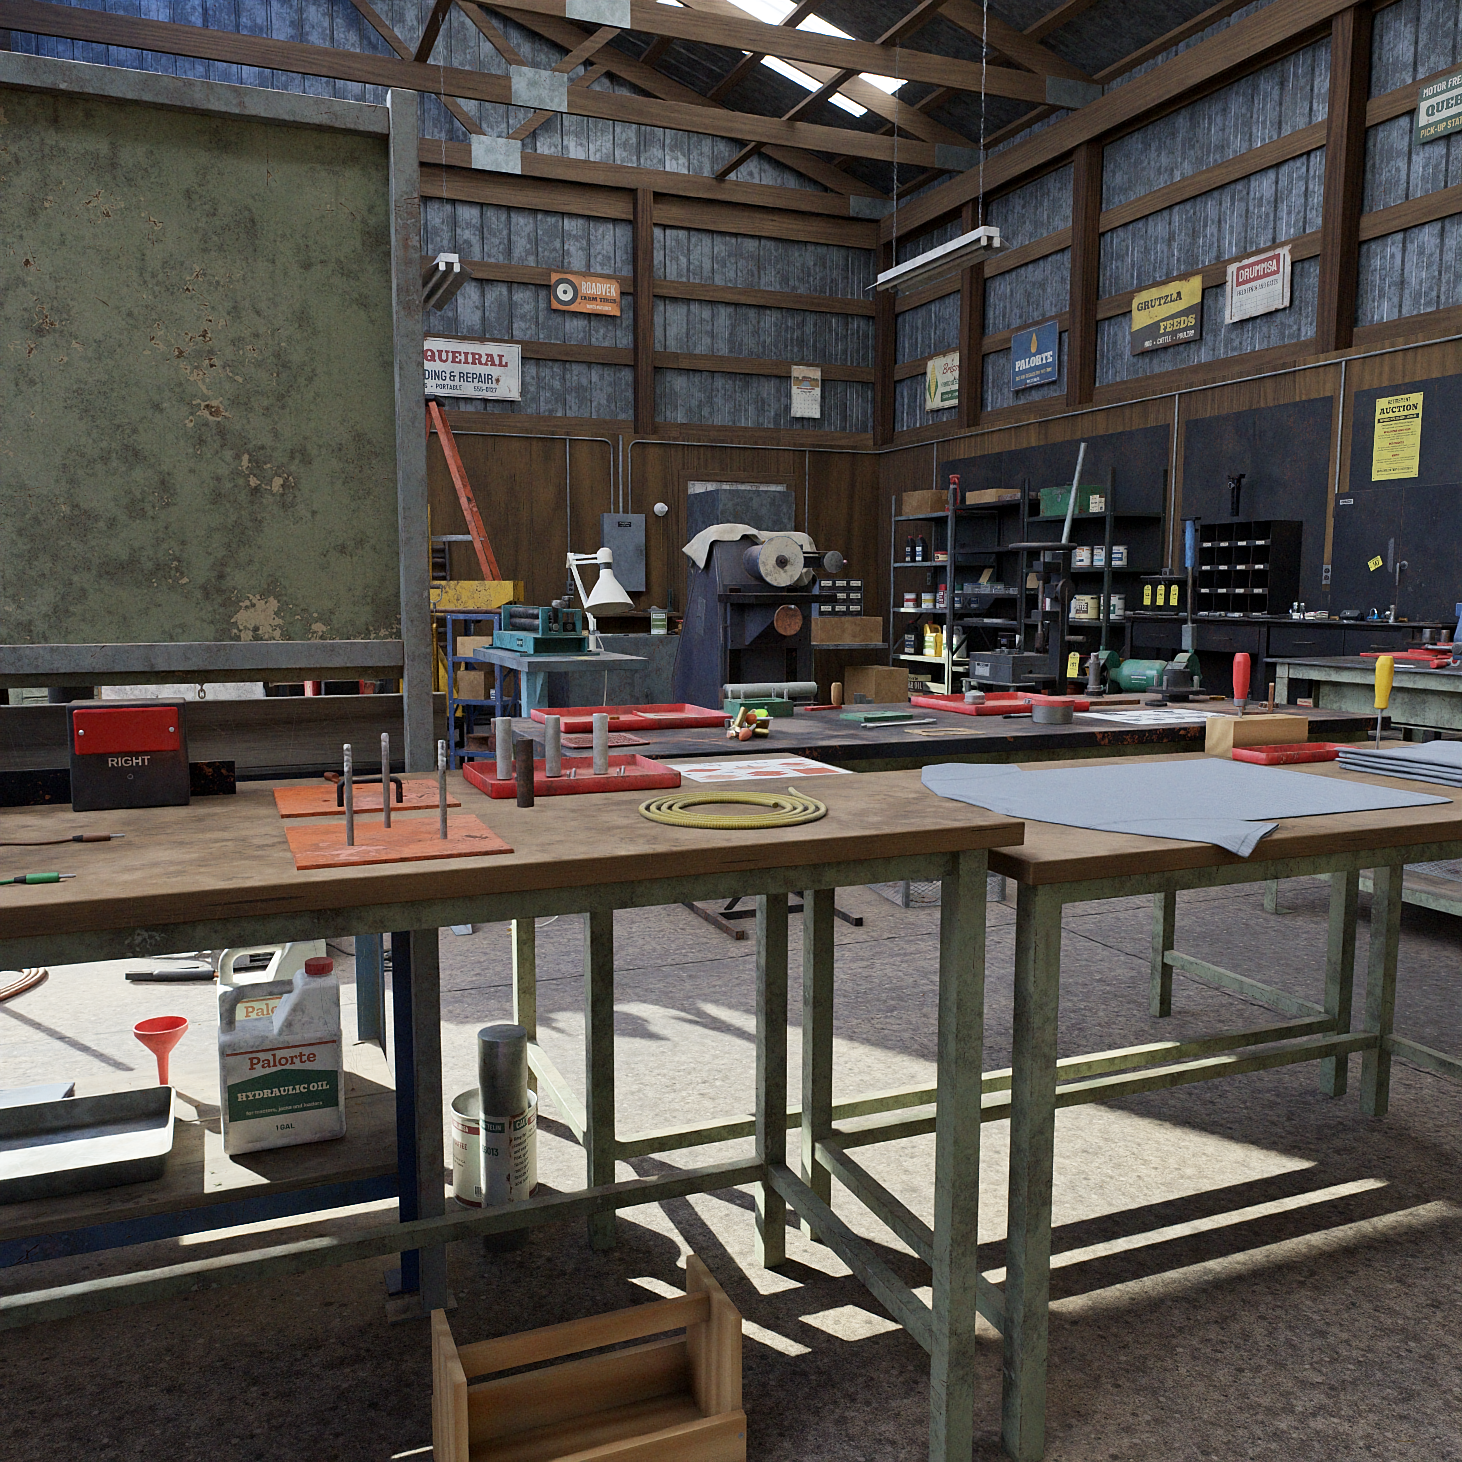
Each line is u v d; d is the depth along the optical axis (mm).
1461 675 3627
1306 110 7283
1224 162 7827
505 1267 2056
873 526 11735
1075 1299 1966
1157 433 8259
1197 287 8079
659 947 3884
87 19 7712
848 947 3888
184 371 1683
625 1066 2919
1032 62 8638
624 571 10740
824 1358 1815
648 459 10826
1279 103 7465
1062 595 6060
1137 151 8597
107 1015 3260
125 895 1092
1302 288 7382
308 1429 1660
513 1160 2089
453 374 10267
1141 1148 2497
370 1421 1676
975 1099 1502
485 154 10094
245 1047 1957
